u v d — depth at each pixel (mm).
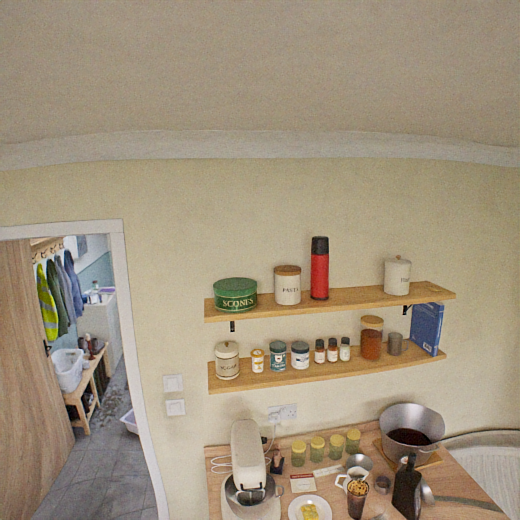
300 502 1197
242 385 1258
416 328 1527
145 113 859
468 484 1277
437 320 1372
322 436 1586
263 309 1237
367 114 934
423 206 1475
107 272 4972
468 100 666
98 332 3624
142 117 908
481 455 1744
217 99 745
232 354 1284
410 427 1545
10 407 1754
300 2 310
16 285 1949
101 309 3582
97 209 1235
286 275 1248
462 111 787
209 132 1175
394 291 1361
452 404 1776
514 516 1815
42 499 2131
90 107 729
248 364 1404
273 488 1164
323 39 417
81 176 1201
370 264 1484
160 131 1134
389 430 1545
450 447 1719
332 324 1510
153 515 1956
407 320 1580
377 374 1611
